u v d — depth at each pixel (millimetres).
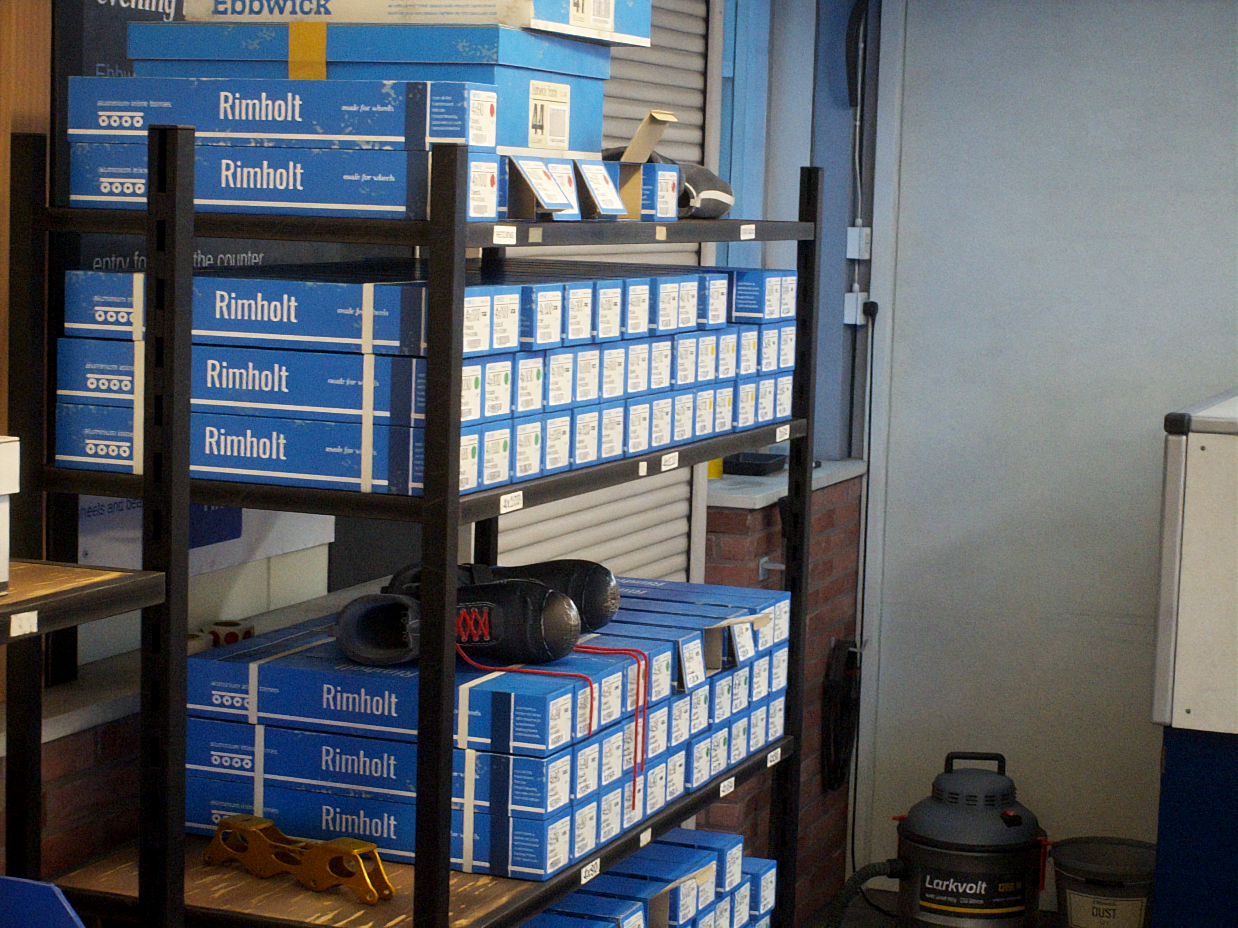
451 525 2792
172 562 2253
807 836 6631
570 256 5170
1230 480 4897
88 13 3553
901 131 6804
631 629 3620
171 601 2256
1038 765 6815
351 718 3222
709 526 6025
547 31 3065
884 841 6987
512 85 3006
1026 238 6706
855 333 6871
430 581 2795
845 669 6767
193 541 3917
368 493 2860
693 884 3666
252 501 2905
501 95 2977
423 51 2977
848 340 6842
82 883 3075
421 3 3059
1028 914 6030
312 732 3243
